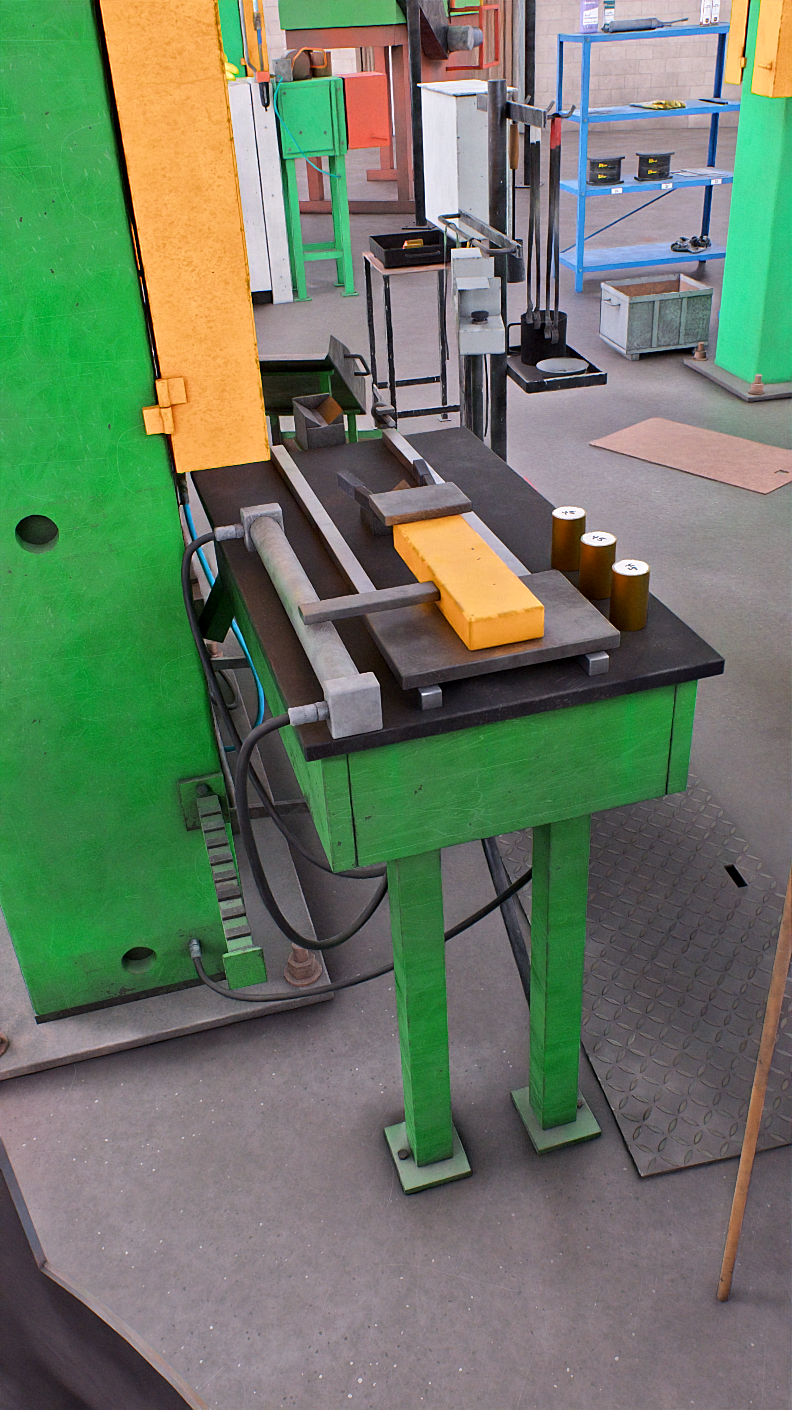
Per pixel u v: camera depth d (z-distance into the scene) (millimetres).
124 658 1726
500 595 1283
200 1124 1874
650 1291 1597
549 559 1552
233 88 6194
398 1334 1565
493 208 3034
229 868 1721
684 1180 1741
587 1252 1651
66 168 1376
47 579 1630
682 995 2046
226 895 1659
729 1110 1836
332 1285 1629
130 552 1643
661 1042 1959
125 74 1340
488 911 1762
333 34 8594
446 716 1233
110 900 1950
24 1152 1846
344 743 1211
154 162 1394
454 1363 1528
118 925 1982
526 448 4494
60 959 1985
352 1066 1958
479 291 2452
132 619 1697
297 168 12045
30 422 1514
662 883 2300
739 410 4743
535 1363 1523
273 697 1564
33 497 1565
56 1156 1836
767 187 4573
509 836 2452
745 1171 1425
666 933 2180
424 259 4147
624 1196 1723
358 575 1491
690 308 5354
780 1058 1918
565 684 1275
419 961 1539
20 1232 316
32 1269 327
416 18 7987
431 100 3552
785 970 1238
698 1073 1900
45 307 1448
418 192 8584
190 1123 1876
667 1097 1863
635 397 4961
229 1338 1573
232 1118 1880
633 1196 1722
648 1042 1961
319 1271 1648
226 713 1701
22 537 1625
